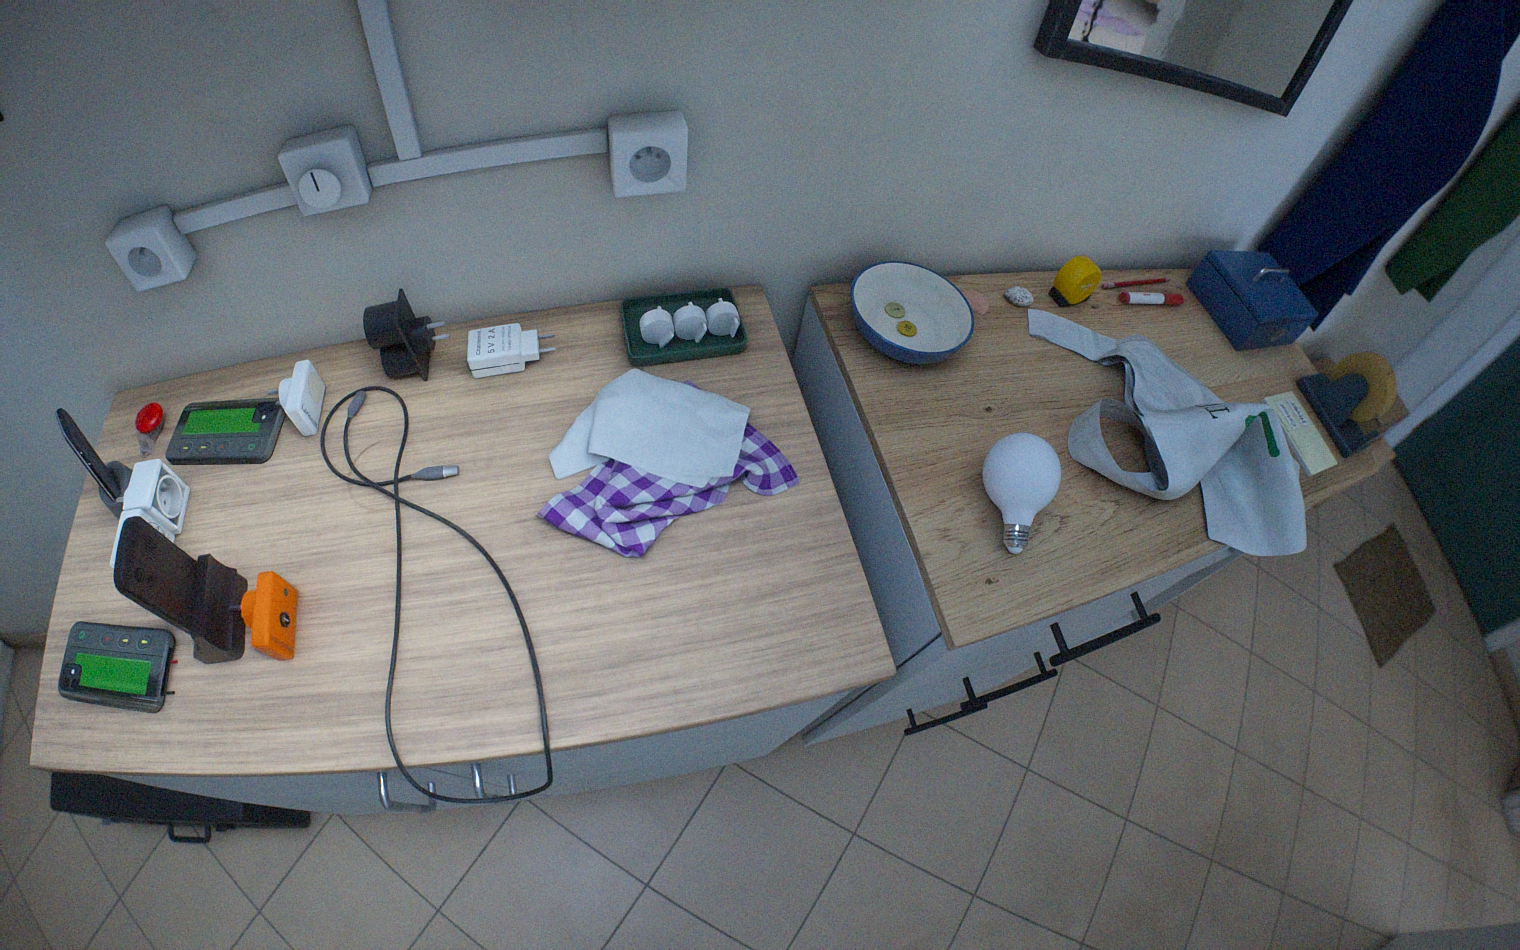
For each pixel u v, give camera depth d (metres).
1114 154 0.676
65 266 0.425
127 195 0.407
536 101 0.492
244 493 0.530
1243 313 0.763
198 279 0.512
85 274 0.444
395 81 0.426
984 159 0.654
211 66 0.358
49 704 0.368
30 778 0.858
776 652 0.504
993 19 0.505
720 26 0.474
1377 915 0.905
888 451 0.627
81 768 0.347
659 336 0.666
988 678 0.960
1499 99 0.620
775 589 0.536
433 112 0.470
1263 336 0.773
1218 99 0.614
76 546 0.463
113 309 0.491
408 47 0.415
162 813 0.752
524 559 0.530
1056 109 0.607
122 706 0.381
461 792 0.754
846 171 0.636
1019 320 0.759
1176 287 0.857
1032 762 1.221
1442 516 1.628
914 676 0.617
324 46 0.387
